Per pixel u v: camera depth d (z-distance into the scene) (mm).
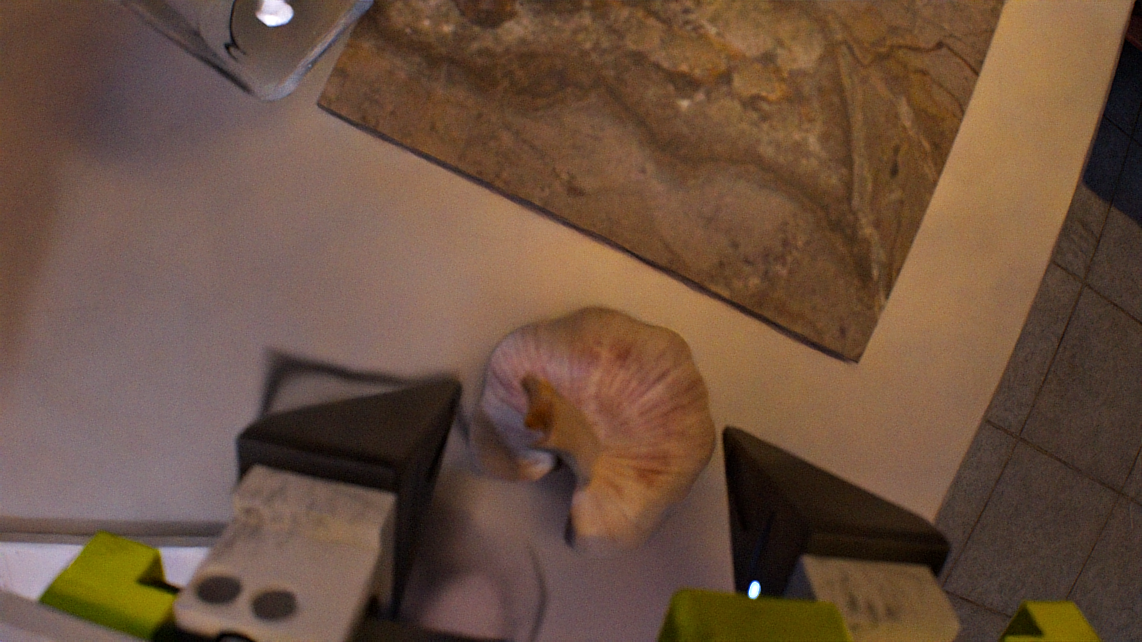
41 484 180
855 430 185
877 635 89
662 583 186
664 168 175
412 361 181
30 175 174
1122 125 1051
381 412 123
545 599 186
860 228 178
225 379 179
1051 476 1087
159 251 177
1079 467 1088
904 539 101
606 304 181
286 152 176
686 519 185
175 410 179
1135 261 1068
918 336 184
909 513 113
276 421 106
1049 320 1068
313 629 77
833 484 125
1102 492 1093
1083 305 1069
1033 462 1083
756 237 177
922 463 187
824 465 186
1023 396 1075
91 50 172
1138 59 1044
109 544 94
